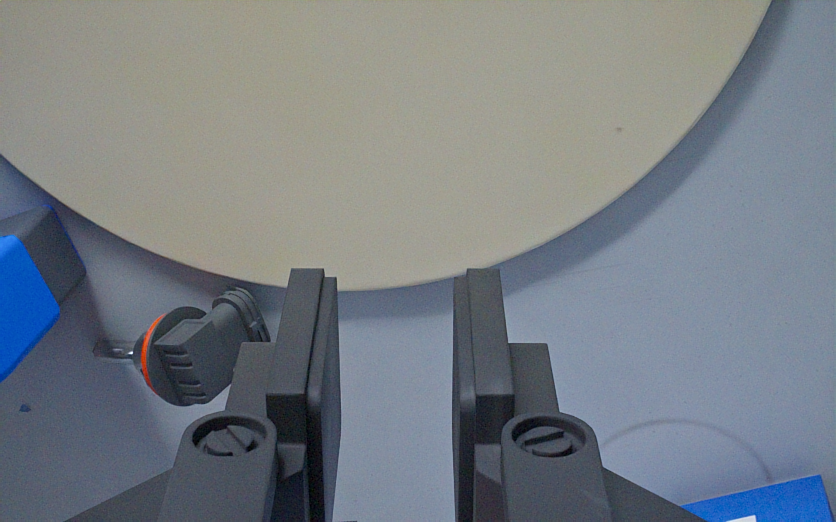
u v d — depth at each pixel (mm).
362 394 435
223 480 155
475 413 169
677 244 395
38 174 412
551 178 388
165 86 392
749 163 380
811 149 376
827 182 380
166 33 385
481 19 370
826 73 366
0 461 469
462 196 395
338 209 402
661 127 376
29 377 451
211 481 155
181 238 415
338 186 399
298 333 182
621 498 161
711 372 413
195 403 404
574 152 383
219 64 387
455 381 192
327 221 405
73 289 415
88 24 387
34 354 446
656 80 370
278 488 164
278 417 170
